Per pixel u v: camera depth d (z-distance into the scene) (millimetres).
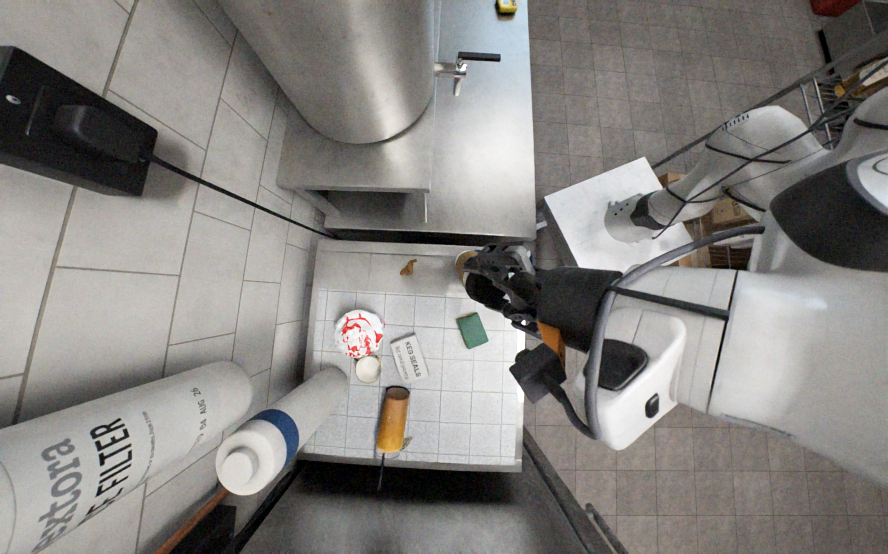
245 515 386
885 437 60
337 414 510
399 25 239
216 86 301
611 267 685
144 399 176
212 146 303
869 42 573
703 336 93
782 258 102
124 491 153
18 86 135
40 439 124
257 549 345
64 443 129
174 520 270
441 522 412
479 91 647
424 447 501
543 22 1756
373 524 401
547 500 467
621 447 117
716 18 1778
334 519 405
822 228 87
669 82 1685
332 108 311
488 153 619
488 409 512
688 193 465
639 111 1647
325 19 205
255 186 387
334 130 360
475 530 399
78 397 190
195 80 273
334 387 440
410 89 327
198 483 301
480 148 621
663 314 105
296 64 248
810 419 73
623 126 1629
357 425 507
